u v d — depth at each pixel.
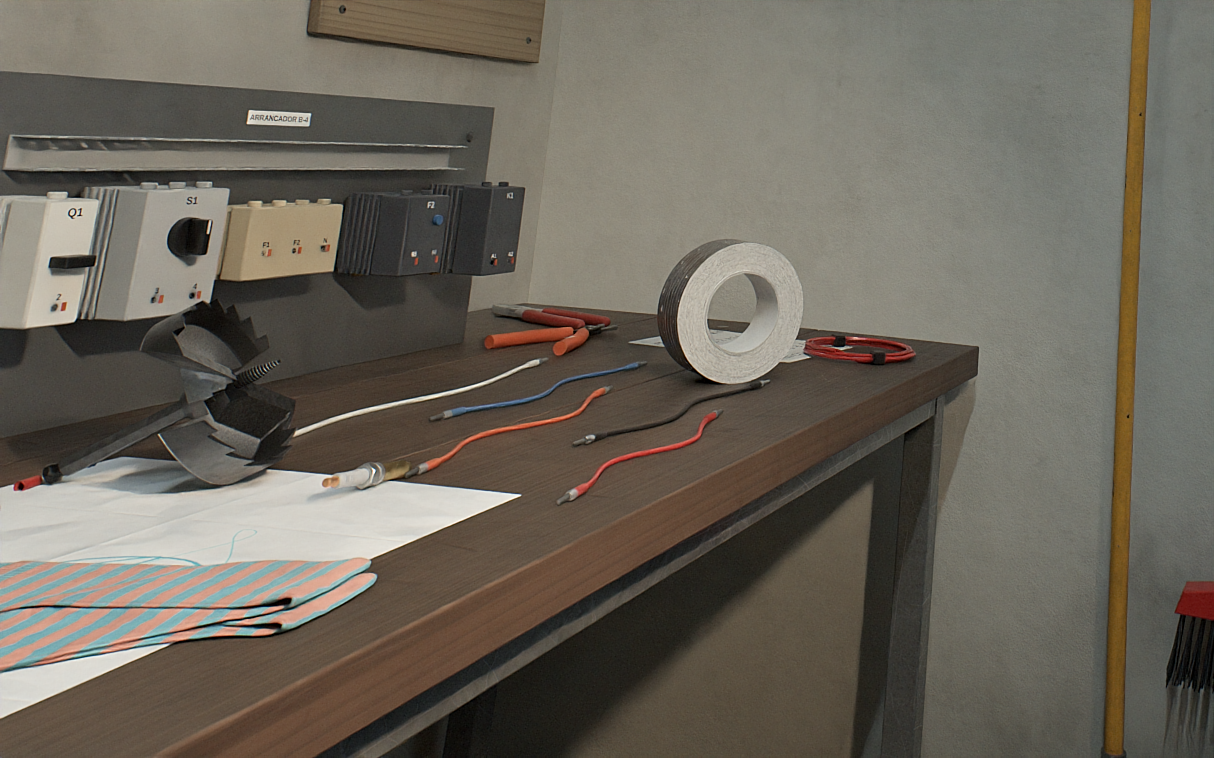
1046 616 1.622
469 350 1.422
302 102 1.240
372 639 0.635
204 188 1.072
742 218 1.802
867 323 1.733
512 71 1.815
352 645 0.628
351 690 0.619
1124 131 1.674
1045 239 1.683
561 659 1.785
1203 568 1.581
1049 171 1.694
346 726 0.618
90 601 0.658
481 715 1.689
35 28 1.195
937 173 1.735
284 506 0.838
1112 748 1.524
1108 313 1.649
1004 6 1.741
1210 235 1.628
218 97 1.155
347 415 1.083
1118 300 1.648
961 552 1.660
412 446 0.997
